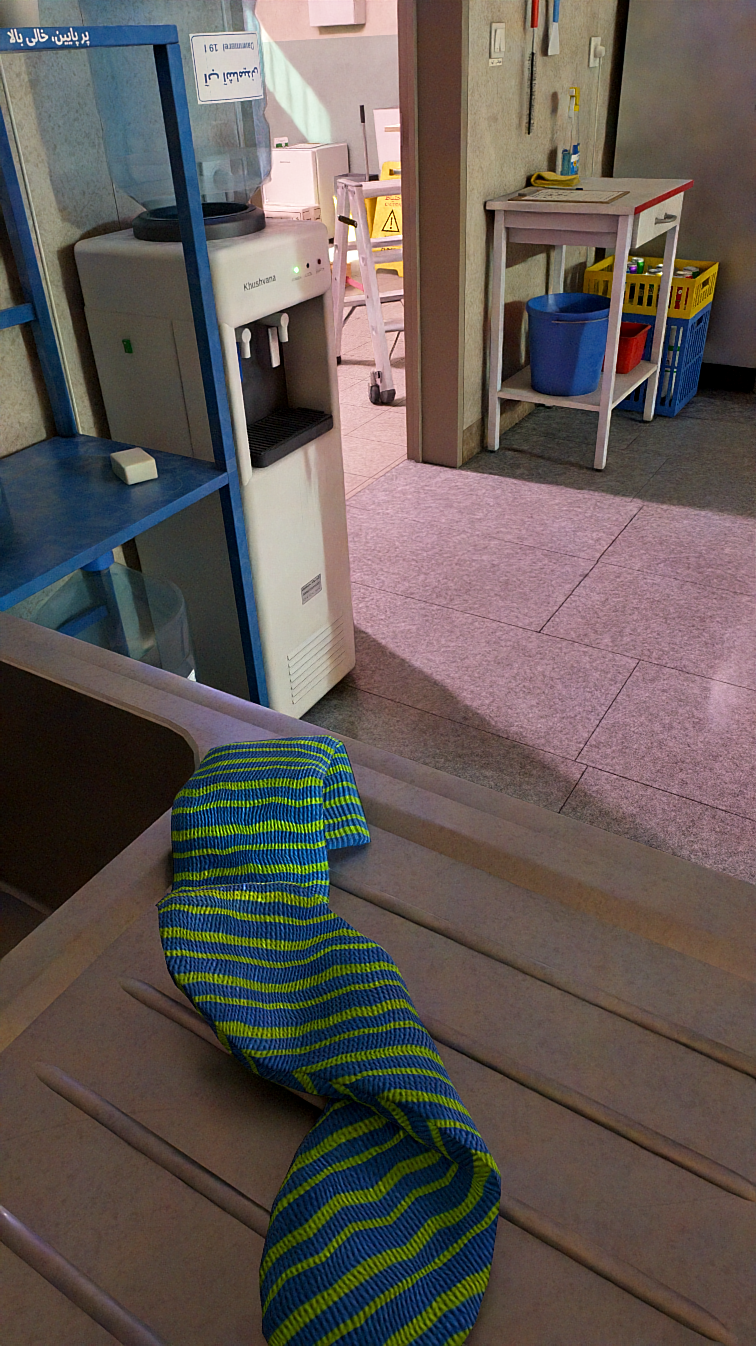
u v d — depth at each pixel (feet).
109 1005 1.205
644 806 5.609
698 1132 1.033
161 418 5.258
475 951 1.251
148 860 1.390
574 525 8.844
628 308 10.749
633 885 1.308
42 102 4.722
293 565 5.789
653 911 1.268
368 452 10.660
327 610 6.300
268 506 5.393
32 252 4.741
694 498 9.230
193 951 1.120
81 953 1.264
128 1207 0.993
